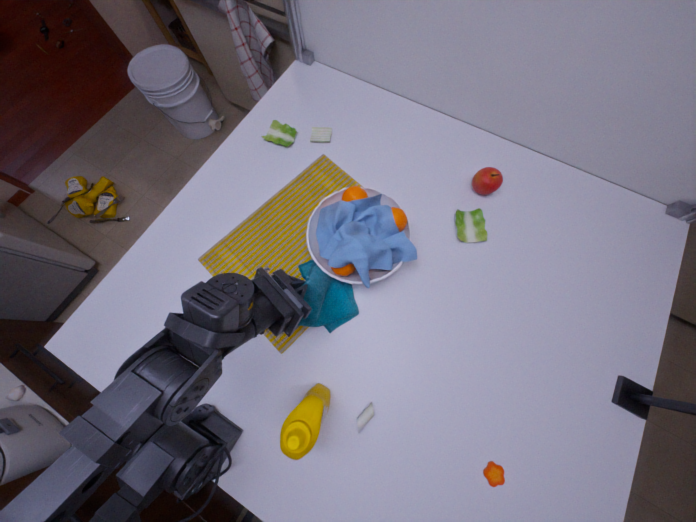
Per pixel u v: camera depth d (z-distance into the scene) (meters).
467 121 0.734
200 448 0.382
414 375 0.544
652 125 0.533
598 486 0.481
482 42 0.562
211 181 0.697
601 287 0.591
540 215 0.648
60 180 1.562
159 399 0.255
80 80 1.808
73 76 1.821
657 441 1.103
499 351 0.554
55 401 0.806
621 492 0.477
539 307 0.580
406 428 0.515
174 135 1.647
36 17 2.021
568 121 0.605
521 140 0.700
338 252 0.495
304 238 0.639
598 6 0.438
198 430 0.437
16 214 1.295
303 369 0.552
